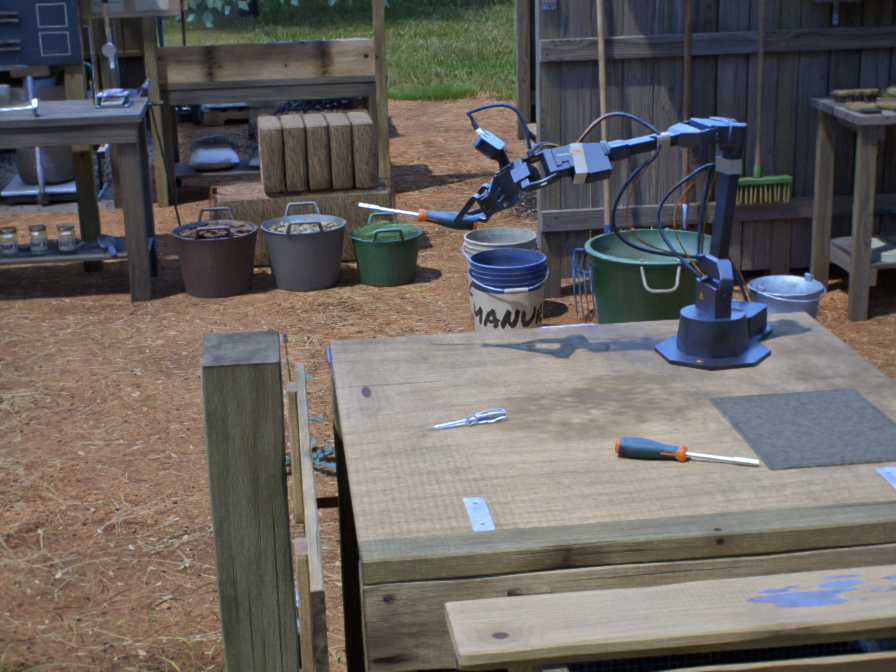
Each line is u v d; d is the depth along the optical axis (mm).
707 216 6489
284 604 1739
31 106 6414
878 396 2570
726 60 6334
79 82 6972
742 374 2703
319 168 7119
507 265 5966
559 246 6489
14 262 6673
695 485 2218
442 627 2037
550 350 2872
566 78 6276
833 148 6333
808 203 6526
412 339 2967
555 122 6325
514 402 2593
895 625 1894
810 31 6301
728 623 1879
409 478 2275
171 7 6996
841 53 6385
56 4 6842
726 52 6284
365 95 8654
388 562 1998
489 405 2582
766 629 1870
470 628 1886
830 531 2065
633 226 6462
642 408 2543
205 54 8478
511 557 2018
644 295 5540
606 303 5666
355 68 8601
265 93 8582
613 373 2729
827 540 2068
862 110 5869
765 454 2319
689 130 2653
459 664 1830
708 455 2298
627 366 2766
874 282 6056
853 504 2126
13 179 9154
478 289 5766
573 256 6222
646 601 1942
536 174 2647
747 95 6394
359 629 3080
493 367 2782
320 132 7066
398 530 2094
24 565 4097
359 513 2154
